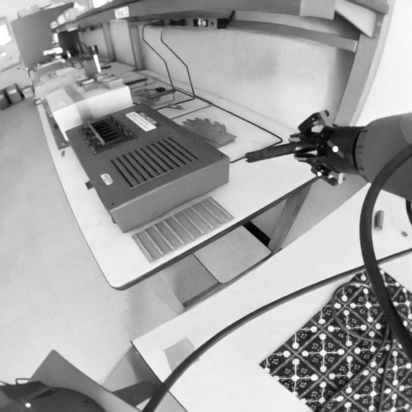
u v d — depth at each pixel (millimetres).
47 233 1555
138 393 695
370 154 209
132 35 1146
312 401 273
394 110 468
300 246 480
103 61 1737
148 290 1290
